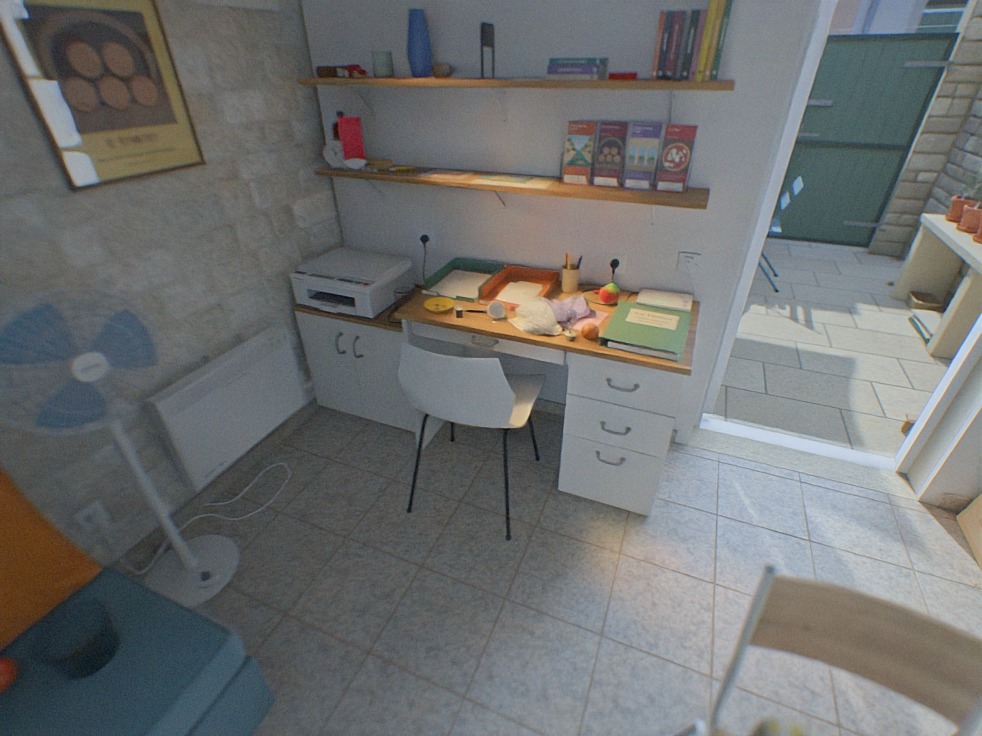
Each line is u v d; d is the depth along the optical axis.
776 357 3.010
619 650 1.532
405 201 2.259
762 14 1.462
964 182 3.675
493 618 1.622
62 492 1.539
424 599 1.681
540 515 1.987
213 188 1.804
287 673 1.481
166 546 1.871
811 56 1.665
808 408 2.574
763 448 2.314
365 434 2.420
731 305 2.087
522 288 2.054
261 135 1.934
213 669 1.116
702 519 1.962
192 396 1.777
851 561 1.795
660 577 1.746
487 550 1.846
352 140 2.015
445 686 1.448
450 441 2.372
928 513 1.982
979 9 3.540
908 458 2.133
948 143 3.968
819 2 1.518
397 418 2.354
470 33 1.796
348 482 2.147
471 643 1.553
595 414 1.796
